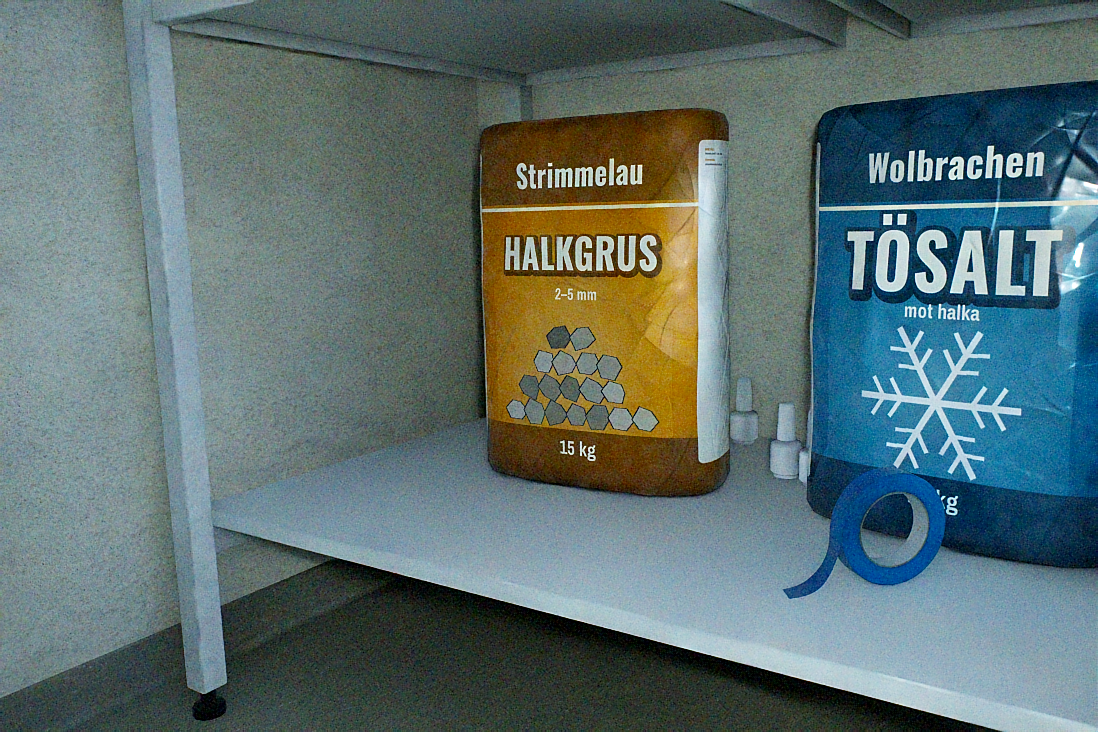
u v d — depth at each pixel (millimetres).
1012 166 732
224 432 1109
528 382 1014
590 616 717
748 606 701
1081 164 704
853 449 843
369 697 1020
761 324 1244
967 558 783
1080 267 711
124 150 983
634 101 1300
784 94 1182
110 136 970
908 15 978
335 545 871
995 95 741
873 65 1117
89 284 962
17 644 926
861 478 727
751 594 722
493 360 1045
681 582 749
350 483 1054
